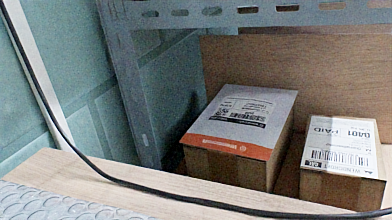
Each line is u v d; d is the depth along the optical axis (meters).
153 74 0.520
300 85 0.581
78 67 0.368
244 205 0.198
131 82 0.408
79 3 0.360
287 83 0.590
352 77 0.535
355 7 0.259
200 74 0.699
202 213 0.197
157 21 0.346
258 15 0.296
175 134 0.614
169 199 0.211
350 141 0.476
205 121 0.528
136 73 0.397
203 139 0.491
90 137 0.396
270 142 0.458
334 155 0.452
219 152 0.464
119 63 0.400
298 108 0.606
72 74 0.360
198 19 0.324
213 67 0.641
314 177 0.437
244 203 0.199
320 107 0.586
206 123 0.520
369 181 0.407
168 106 0.577
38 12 0.313
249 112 0.519
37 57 0.305
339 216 0.177
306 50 0.545
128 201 0.215
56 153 0.282
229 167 0.468
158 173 0.238
